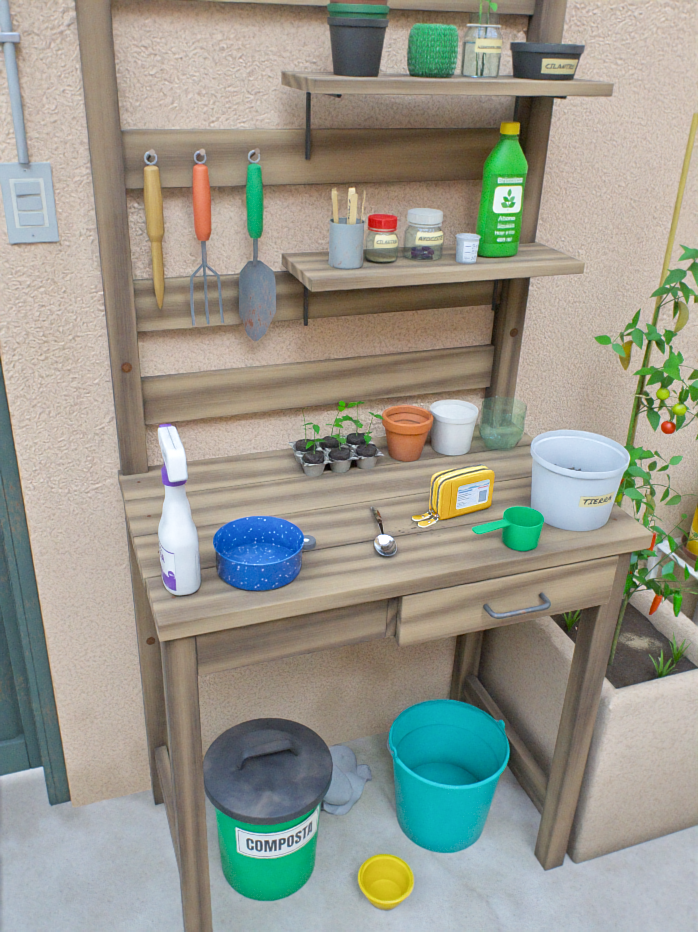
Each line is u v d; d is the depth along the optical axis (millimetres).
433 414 1602
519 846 1822
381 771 1992
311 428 1652
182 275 1437
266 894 1674
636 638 1850
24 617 1645
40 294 1373
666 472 2036
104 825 1834
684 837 1856
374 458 1550
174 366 1503
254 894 1678
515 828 1863
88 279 1388
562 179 1599
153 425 1539
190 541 1168
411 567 1284
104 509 1579
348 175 1433
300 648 1274
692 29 1554
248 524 1303
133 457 1499
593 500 1359
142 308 1414
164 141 1312
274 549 1308
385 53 1389
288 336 1551
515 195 1428
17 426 1455
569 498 1361
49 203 1312
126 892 1696
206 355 1514
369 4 1200
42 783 1928
